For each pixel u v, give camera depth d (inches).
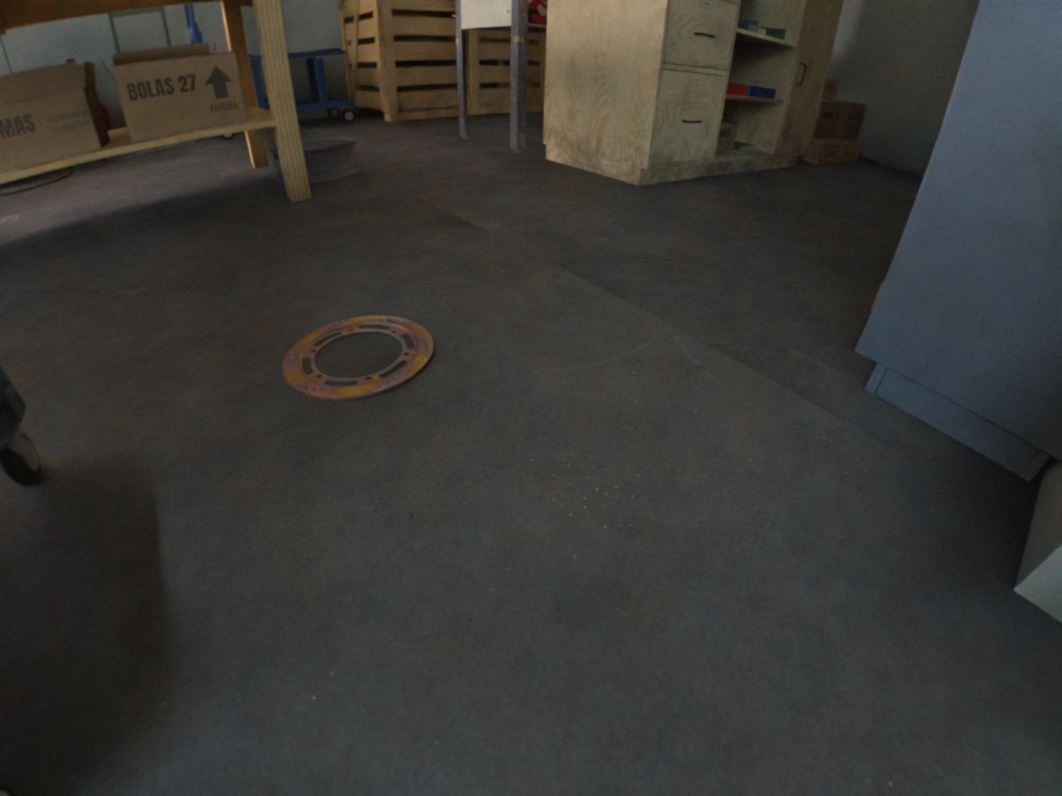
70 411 24.13
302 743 12.78
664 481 22.72
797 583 18.30
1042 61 16.06
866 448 25.07
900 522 20.84
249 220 53.00
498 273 41.45
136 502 19.50
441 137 103.01
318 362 29.43
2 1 42.23
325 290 37.77
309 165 67.18
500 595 17.61
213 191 65.24
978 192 20.50
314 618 16.23
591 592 17.88
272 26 47.05
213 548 18.10
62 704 12.11
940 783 11.88
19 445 18.30
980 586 17.81
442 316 34.82
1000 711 13.48
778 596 17.83
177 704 13.03
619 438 25.06
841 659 15.64
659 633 16.59
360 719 13.60
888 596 17.68
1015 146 18.40
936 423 26.60
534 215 55.68
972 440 25.09
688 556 19.33
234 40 65.10
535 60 145.72
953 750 12.66
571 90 73.02
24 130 37.68
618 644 16.23
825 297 41.34
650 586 18.17
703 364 31.18
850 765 12.69
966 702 13.92
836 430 26.25
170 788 11.00
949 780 11.91
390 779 12.28
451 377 28.75
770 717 14.11
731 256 48.05
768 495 22.17
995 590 17.59
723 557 19.32
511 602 17.40
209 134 49.22
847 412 27.67
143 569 16.85
